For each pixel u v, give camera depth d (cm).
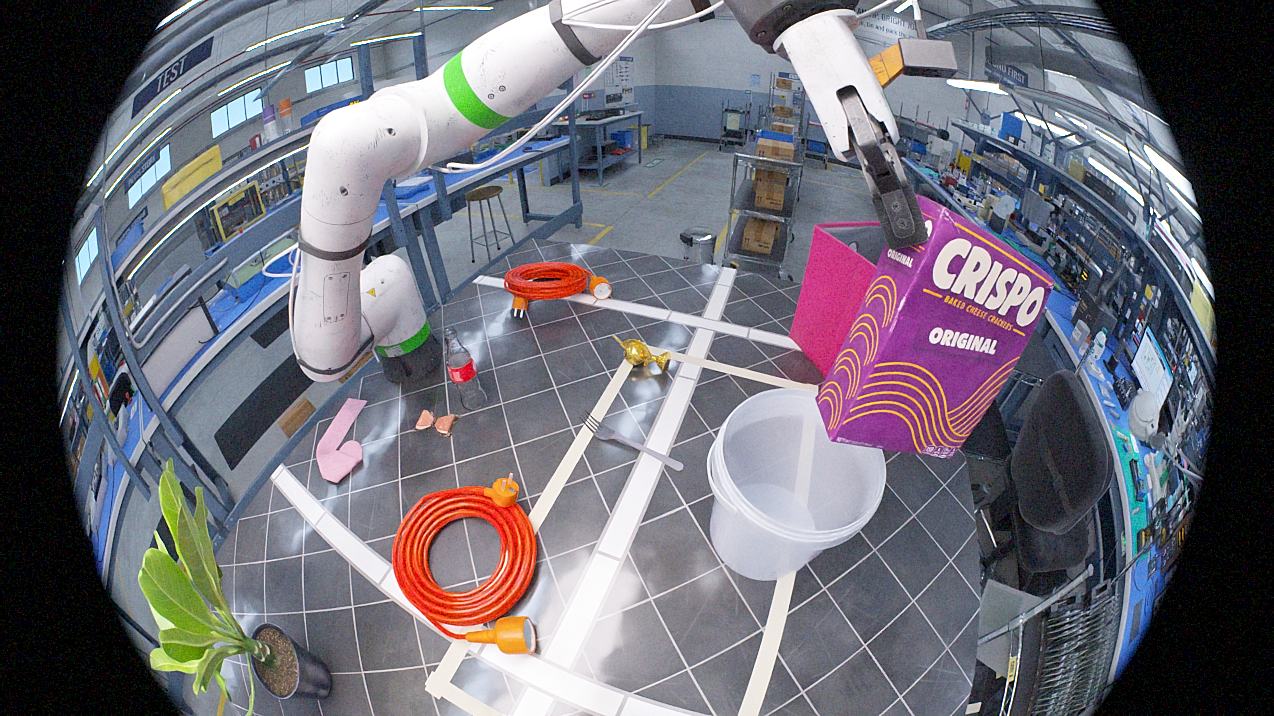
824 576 45.8
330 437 63.6
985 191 284.5
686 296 100.1
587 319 92.8
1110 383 68.5
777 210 256.3
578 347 84.9
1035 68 212.9
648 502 56.8
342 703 27.0
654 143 724.2
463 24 708.9
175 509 15.2
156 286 132.4
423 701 31.4
